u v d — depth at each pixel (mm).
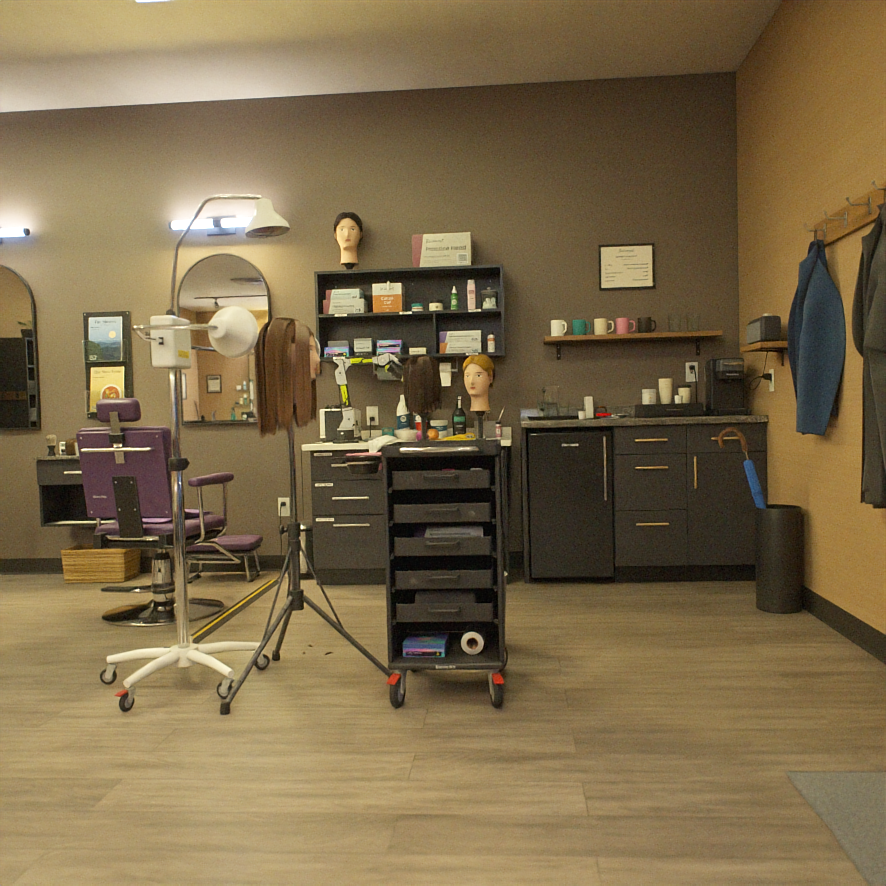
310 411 2884
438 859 1788
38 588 4833
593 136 4935
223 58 4503
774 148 4194
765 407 4443
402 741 2437
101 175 5161
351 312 4883
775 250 4216
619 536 4502
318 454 4630
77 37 4213
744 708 2630
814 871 1705
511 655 3266
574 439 4508
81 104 5103
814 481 3743
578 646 3365
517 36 4331
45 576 5205
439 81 4892
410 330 5053
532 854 1799
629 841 1842
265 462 5160
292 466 2947
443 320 5036
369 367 5089
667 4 4028
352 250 4899
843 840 1813
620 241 4949
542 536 4542
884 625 3063
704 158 4894
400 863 1776
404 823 1949
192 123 5106
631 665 3099
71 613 4179
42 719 2695
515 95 4958
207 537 4121
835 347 3406
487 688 2884
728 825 1901
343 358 4866
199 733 2540
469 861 1777
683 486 4467
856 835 1833
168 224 5053
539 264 4989
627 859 1769
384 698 2810
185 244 5140
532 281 4996
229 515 5190
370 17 4081
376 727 2551
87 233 5182
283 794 2115
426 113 5001
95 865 1800
